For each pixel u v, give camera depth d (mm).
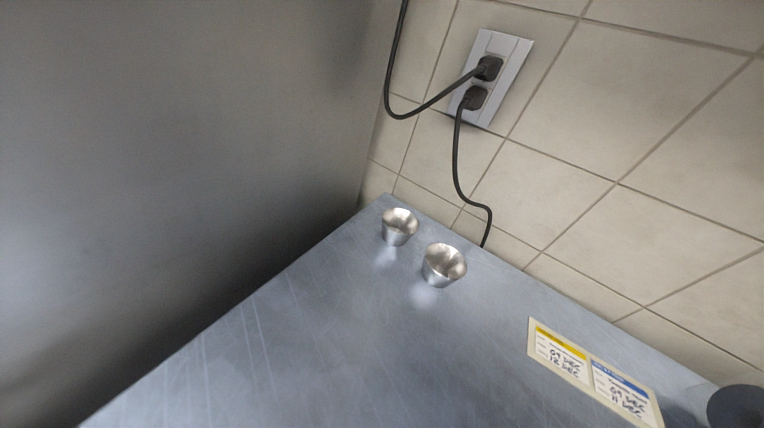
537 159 361
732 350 328
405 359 255
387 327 277
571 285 414
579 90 302
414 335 276
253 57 207
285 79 243
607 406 258
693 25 236
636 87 274
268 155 276
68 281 181
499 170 399
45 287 172
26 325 174
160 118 176
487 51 321
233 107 215
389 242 369
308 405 211
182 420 189
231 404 202
